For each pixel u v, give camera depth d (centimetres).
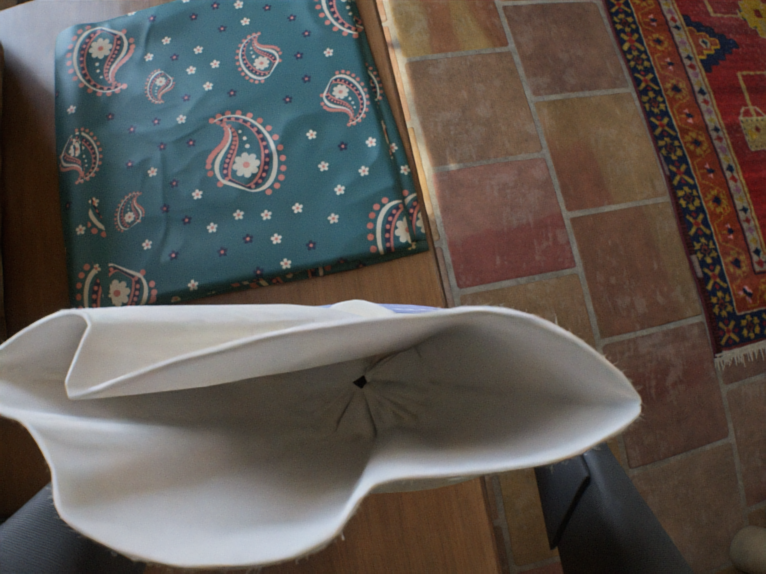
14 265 32.6
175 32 36.1
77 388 5.2
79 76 34.6
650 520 7.9
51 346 6.4
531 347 6.2
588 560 8.2
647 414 107.8
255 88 35.4
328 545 30.0
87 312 5.5
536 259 113.8
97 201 32.9
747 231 116.9
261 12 36.7
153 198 33.5
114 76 35.2
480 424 7.6
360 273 33.4
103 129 34.3
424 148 118.2
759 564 91.0
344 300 33.1
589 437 5.4
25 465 30.0
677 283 114.1
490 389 7.9
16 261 32.7
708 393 109.2
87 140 33.7
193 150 34.3
